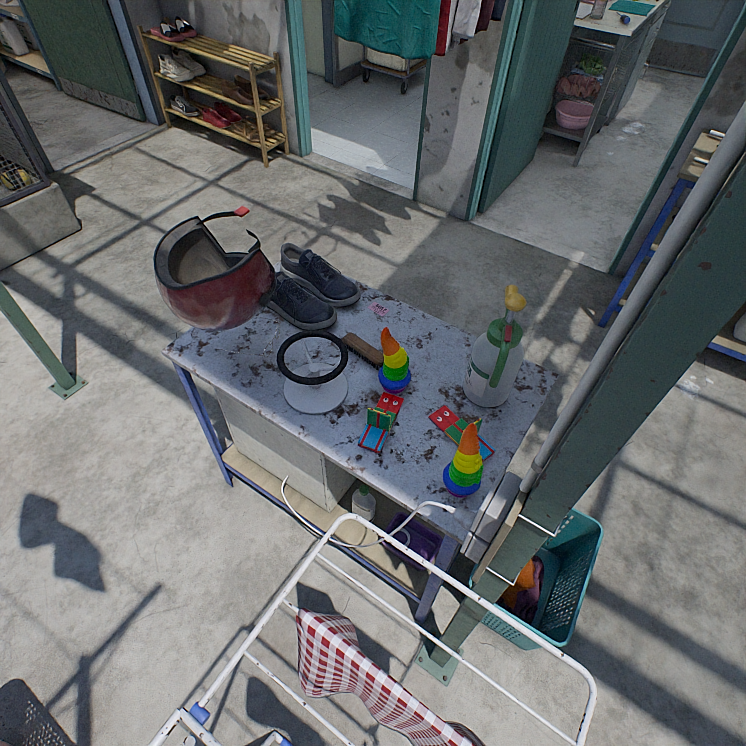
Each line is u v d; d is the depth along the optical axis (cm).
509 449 116.8
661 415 223.6
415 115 417.5
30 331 195.4
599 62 357.4
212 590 170.0
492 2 208.8
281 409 122.3
